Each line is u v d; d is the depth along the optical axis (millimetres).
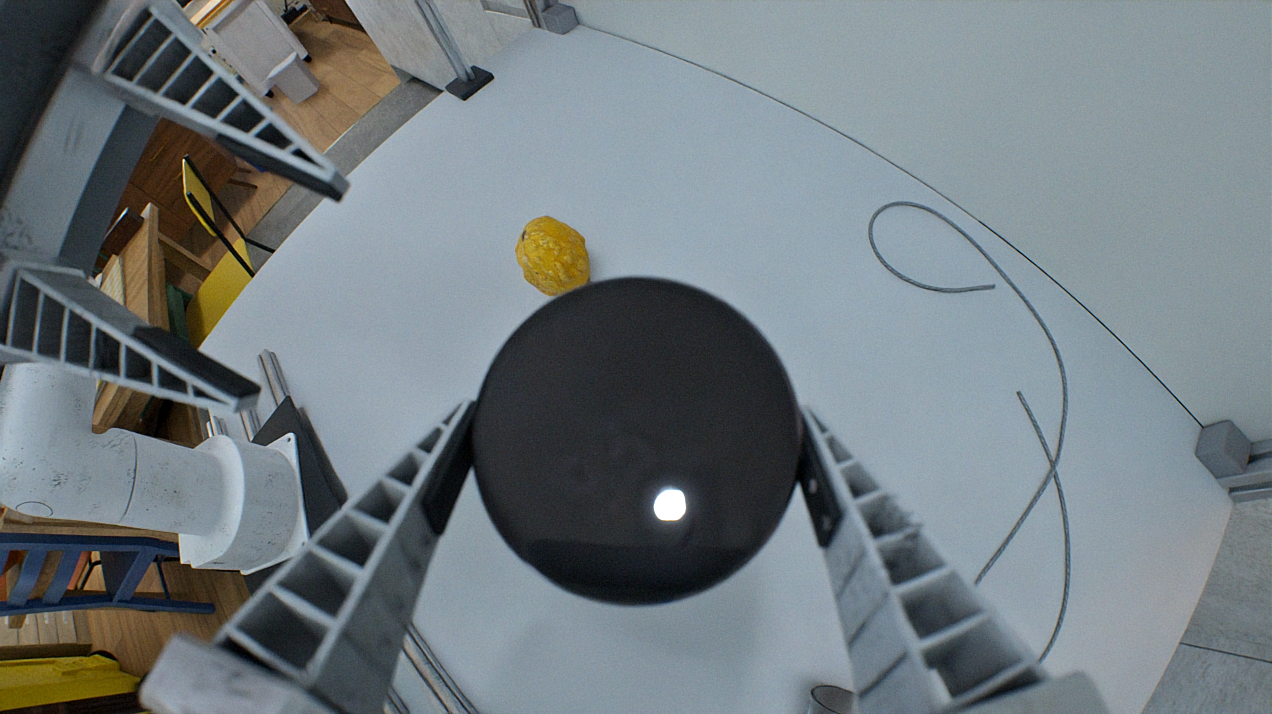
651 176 462
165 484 250
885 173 407
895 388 333
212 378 69
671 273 414
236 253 1035
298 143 71
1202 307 191
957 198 371
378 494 75
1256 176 115
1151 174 183
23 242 53
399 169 568
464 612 339
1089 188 238
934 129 336
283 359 490
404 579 66
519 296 440
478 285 457
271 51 2585
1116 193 218
